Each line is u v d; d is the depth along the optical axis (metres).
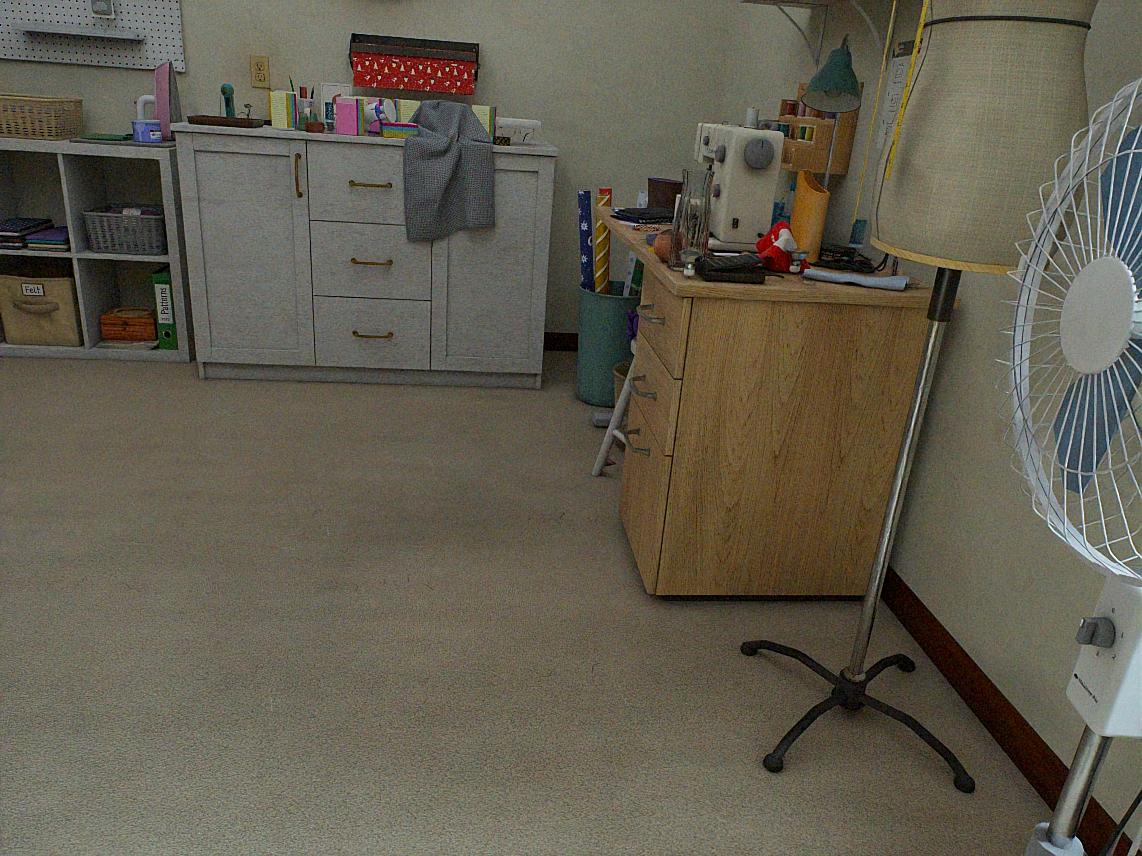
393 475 2.492
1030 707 1.521
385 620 1.818
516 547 2.149
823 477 1.864
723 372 1.746
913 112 1.215
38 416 2.714
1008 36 1.100
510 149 2.936
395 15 3.268
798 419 1.804
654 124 3.520
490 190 2.974
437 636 1.778
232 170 2.885
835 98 1.924
